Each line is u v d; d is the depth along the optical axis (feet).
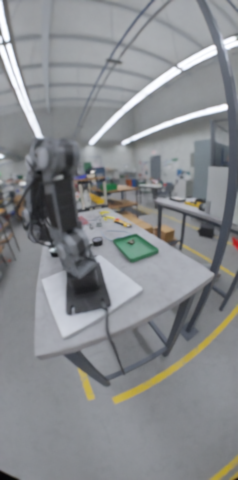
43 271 1.652
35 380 1.823
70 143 0.821
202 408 1.241
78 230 1.176
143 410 1.446
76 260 1.106
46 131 20.343
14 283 4.984
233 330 2.760
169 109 17.286
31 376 1.886
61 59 7.675
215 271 2.108
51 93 14.257
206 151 8.002
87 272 1.190
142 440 0.834
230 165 1.472
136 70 11.653
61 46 5.693
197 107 13.134
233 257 5.900
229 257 5.952
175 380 1.981
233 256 5.974
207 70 8.888
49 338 0.841
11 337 2.738
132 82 14.676
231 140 1.319
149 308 1.130
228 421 0.765
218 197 3.071
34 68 7.328
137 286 1.339
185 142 17.098
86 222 3.368
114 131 26.141
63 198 0.991
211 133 7.042
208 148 7.771
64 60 7.979
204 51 2.695
